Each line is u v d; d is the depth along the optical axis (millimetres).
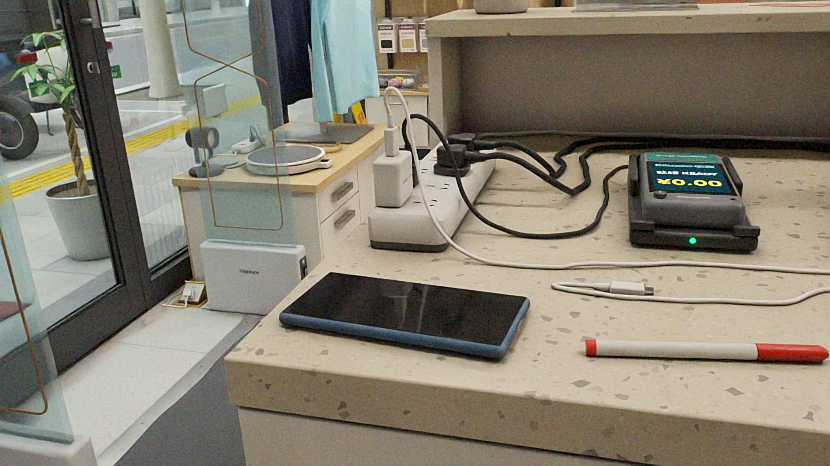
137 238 2444
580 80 957
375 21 4433
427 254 588
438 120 902
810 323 453
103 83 2234
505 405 395
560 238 611
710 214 567
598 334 450
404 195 607
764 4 859
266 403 443
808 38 866
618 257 567
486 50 976
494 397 396
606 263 546
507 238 616
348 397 424
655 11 828
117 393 2028
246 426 459
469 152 689
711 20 767
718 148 882
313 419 442
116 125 2305
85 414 1935
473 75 994
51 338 2089
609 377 403
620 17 791
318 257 2500
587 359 422
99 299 2290
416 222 583
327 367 425
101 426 1880
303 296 495
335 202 2595
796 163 805
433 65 878
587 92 960
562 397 386
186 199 2565
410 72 4490
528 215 671
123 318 2399
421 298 484
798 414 364
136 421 1893
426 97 4208
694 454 374
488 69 985
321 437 445
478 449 415
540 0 4123
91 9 2091
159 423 1863
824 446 353
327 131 3110
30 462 1399
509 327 440
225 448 1762
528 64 968
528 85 978
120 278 2388
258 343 456
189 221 2596
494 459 415
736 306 479
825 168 782
